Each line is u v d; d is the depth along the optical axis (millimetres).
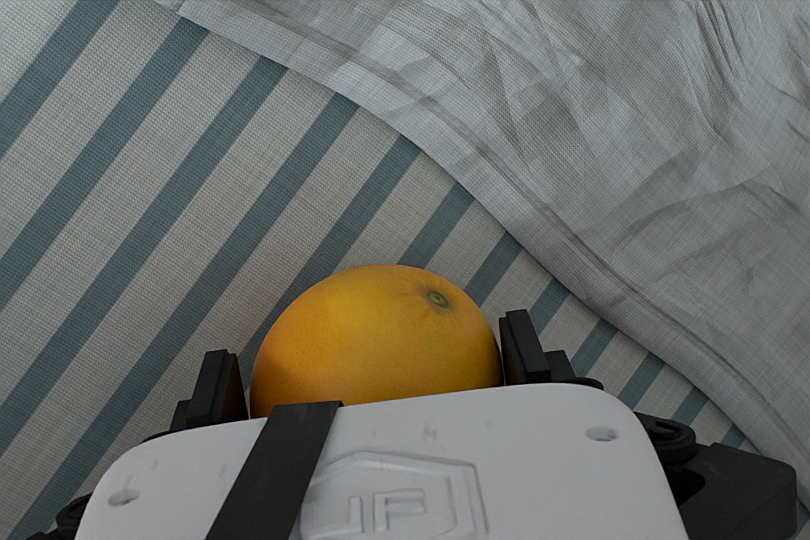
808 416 384
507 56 319
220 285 308
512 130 324
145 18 287
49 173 286
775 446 382
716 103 348
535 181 330
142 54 288
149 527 186
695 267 356
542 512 174
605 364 356
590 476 183
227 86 297
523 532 169
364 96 306
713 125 349
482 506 178
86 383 301
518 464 188
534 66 323
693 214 352
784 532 214
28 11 278
